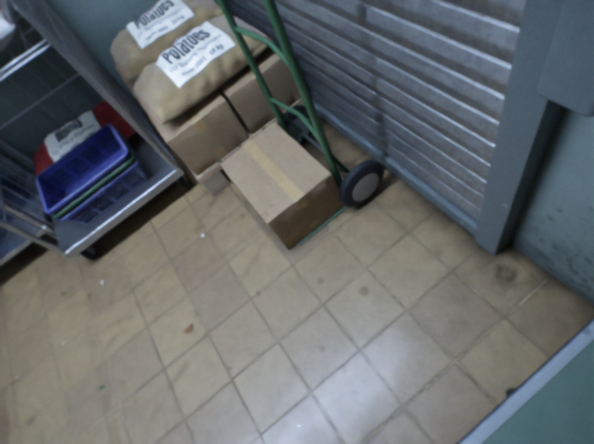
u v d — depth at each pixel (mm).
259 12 1533
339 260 1327
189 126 1389
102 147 1635
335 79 1338
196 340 1339
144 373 1335
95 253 1688
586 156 720
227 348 1287
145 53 1562
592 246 874
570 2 377
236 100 1434
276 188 1286
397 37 884
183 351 1332
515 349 1029
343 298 1252
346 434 1049
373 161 1283
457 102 876
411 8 781
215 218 1604
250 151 1418
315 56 1375
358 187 1298
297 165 1309
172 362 1323
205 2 1618
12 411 1423
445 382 1040
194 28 1447
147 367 1343
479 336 1072
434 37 793
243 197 1616
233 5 1765
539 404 365
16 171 1937
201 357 1300
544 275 1100
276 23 804
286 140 1388
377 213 1376
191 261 1526
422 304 1165
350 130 1541
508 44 645
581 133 695
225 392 1212
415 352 1102
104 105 1788
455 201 1196
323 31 1188
